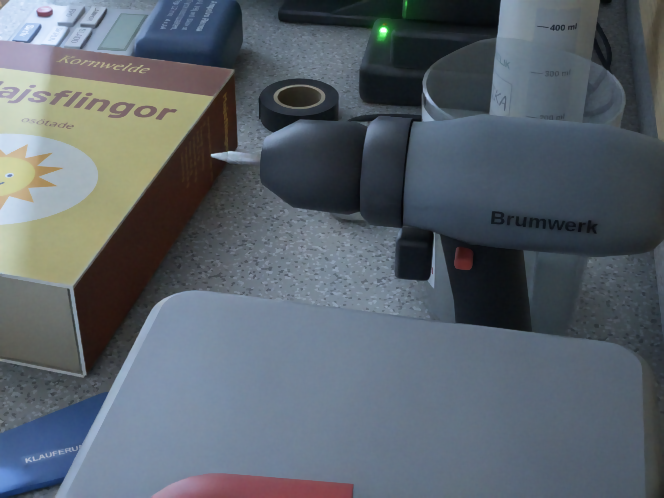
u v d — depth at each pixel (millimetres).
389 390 414
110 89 819
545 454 388
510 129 492
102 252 665
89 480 377
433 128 501
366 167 496
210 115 811
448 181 489
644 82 909
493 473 381
